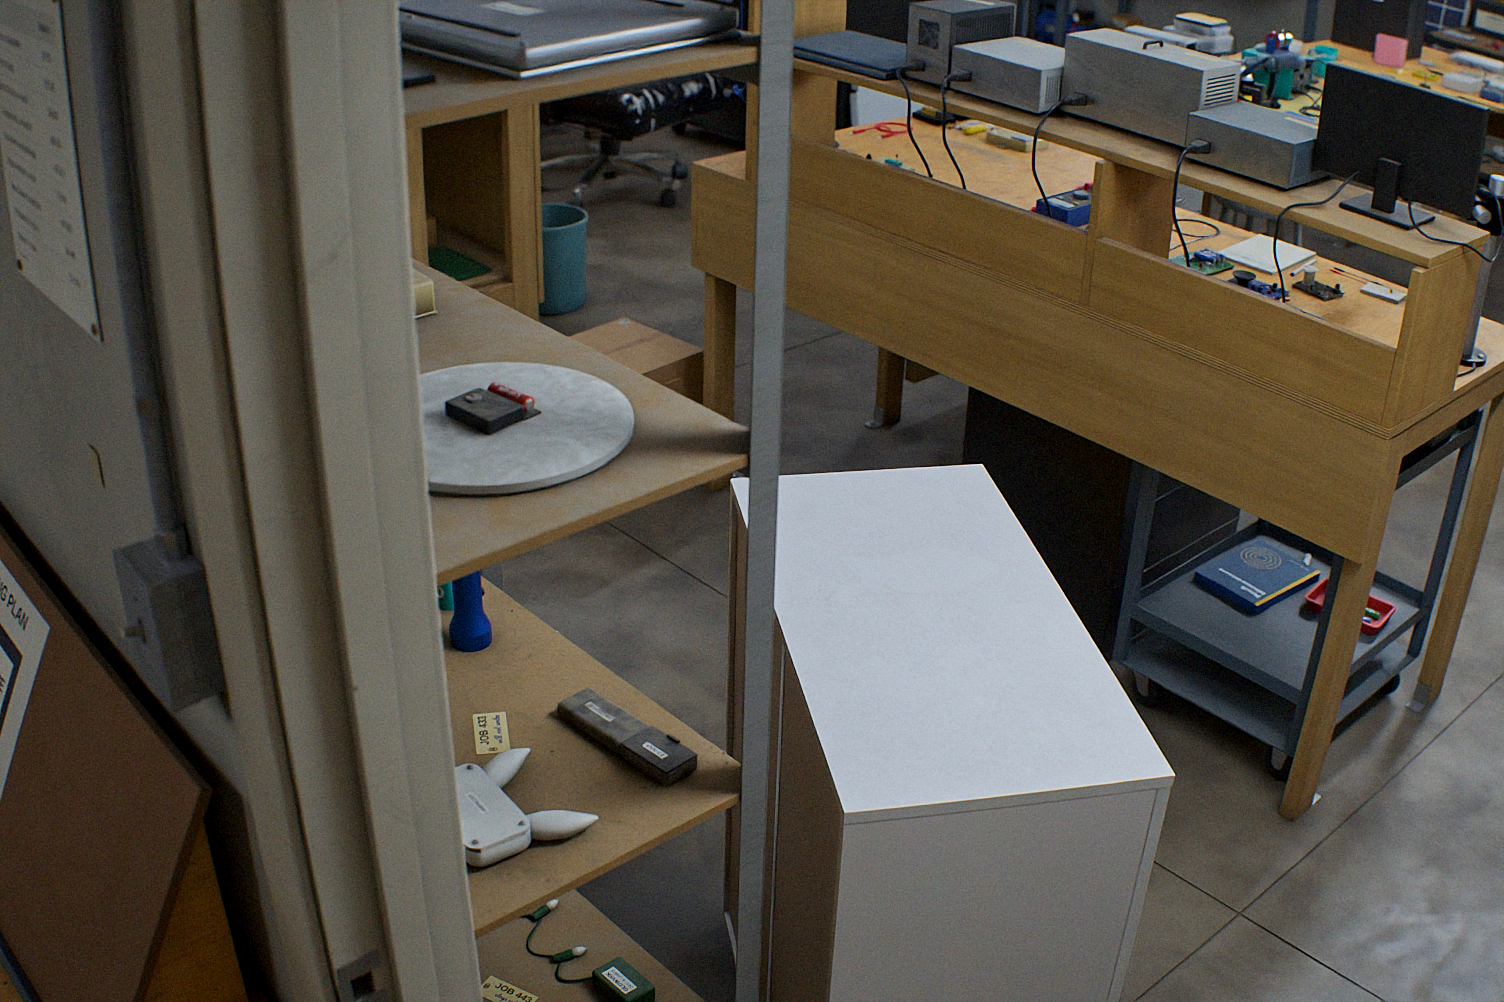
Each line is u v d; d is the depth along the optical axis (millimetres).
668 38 1184
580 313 5057
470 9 1225
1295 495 2670
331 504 1010
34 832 1370
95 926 1270
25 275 1260
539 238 4791
